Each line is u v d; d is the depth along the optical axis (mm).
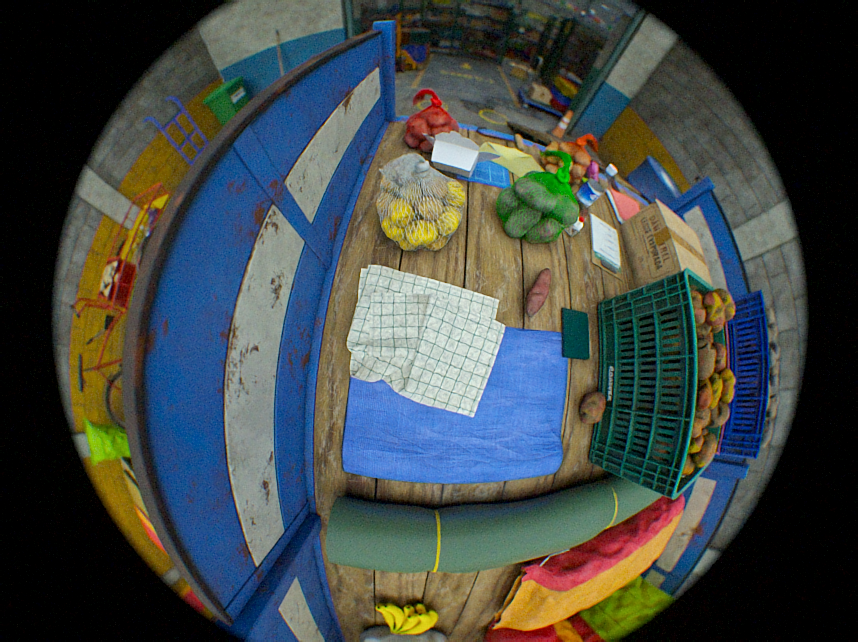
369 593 299
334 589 287
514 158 636
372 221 536
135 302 70
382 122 610
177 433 99
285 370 341
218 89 820
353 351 438
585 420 442
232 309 201
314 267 421
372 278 492
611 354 475
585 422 443
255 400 248
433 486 419
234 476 167
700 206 459
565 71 2035
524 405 473
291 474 324
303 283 385
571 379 499
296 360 383
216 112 1111
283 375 334
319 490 388
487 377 473
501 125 1925
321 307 482
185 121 798
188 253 120
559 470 445
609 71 871
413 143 578
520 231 516
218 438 159
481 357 480
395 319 481
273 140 186
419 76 2169
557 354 505
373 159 587
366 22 2088
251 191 187
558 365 500
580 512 303
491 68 2604
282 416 323
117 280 482
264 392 273
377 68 373
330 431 426
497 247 552
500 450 429
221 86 843
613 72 837
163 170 884
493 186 600
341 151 399
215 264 162
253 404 242
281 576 138
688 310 243
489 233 559
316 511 371
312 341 464
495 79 2398
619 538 279
